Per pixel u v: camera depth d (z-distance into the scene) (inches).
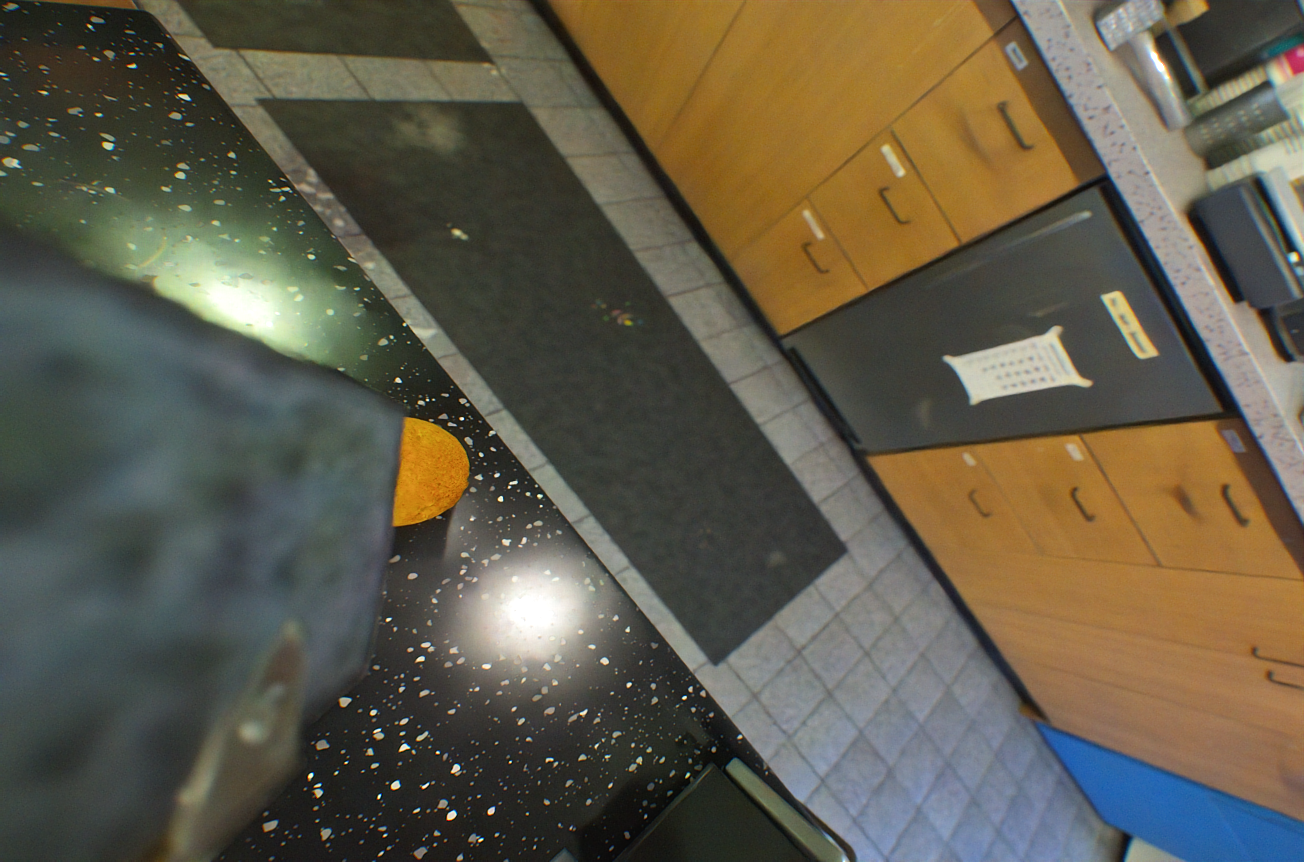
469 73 46.19
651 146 49.68
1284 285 24.96
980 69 27.78
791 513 53.11
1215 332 26.86
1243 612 35.78
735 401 52.90
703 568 46.05
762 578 49.19
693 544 46.12
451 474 9.16
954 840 53.84
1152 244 26.51
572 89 51.93
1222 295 26.13
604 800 9.78
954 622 62.57
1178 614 39.58
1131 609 42.46
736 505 49.66
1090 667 50.22
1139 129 25.58
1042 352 34.88
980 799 57.36
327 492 2.96
